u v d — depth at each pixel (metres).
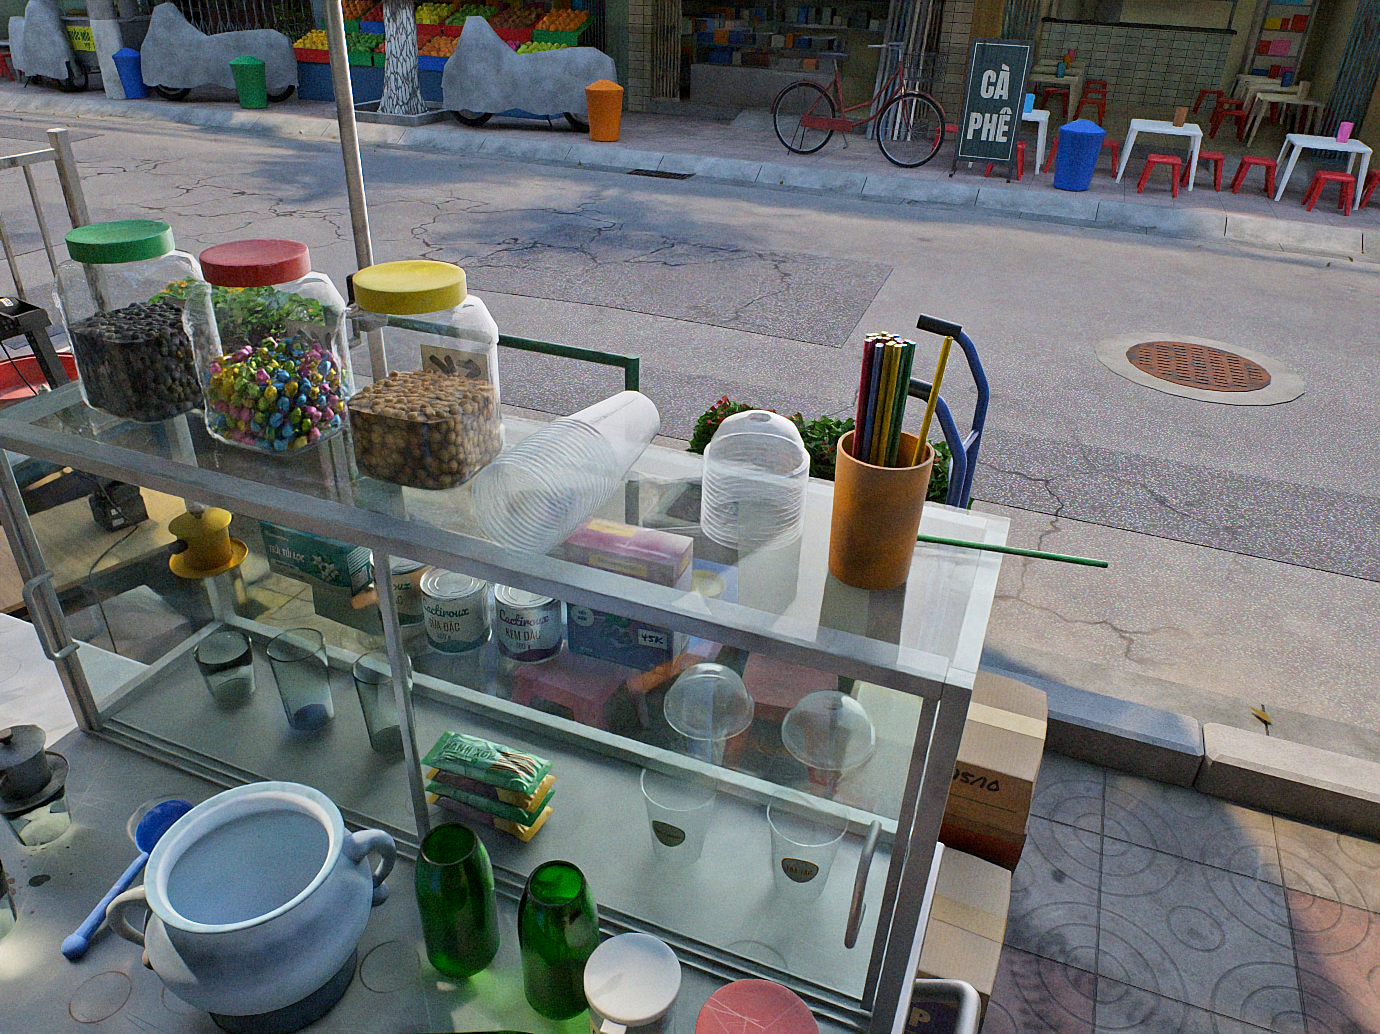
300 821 1.039
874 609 2.535
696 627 0.805
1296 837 2.290
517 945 1.046
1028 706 1.705
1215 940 2.037
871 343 0.754
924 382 1.682
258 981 0.860
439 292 0.887
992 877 1.583
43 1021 0.948
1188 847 2.257
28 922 1.045
